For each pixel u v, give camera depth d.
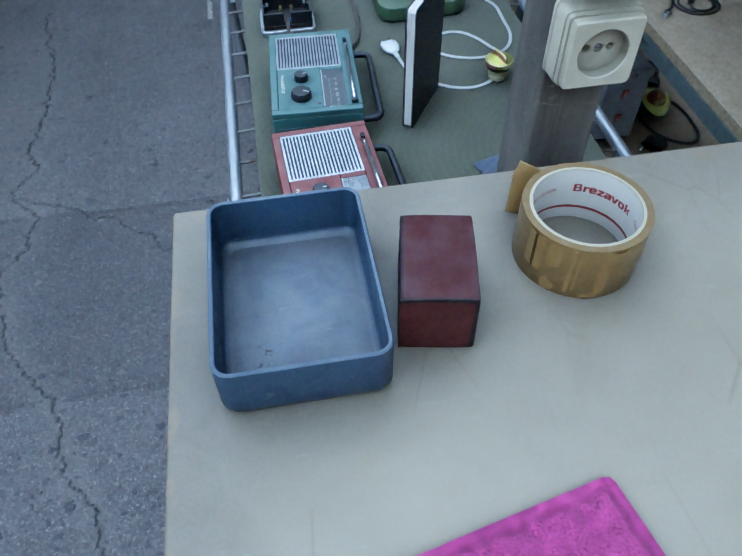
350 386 0.410
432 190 0.547
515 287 0.479
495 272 0.488
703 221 0.519
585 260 0.442
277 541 0.364
